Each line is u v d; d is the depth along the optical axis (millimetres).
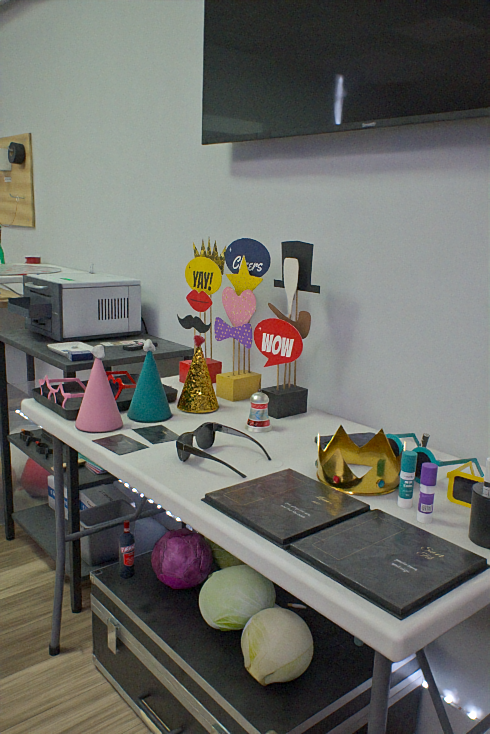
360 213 1535
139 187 2280
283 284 1625
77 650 1841
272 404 1598
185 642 1446
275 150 1730
